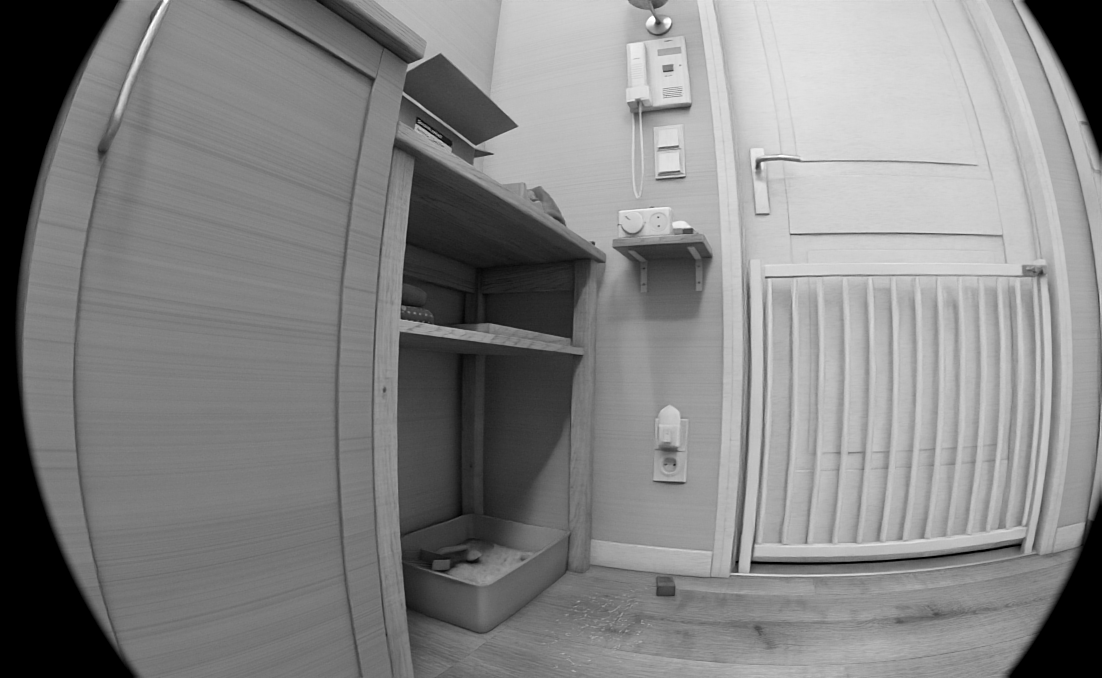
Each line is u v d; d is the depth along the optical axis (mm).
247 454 361
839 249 1164
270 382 392
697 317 1199
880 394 1087
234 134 340
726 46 1315
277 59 369
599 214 1323
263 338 386
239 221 357
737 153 1261
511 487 1354
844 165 1168
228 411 346
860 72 1146
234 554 329
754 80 1276
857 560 1055
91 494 208
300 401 424
